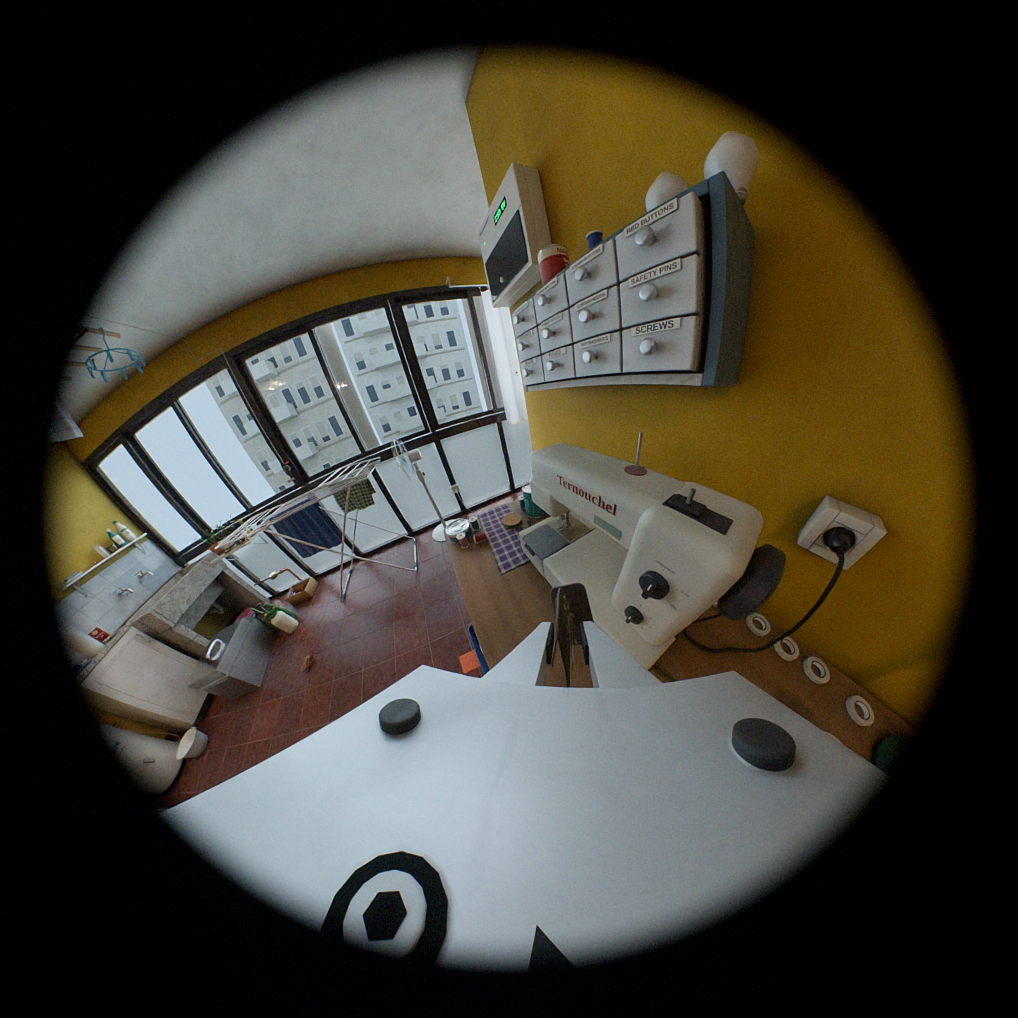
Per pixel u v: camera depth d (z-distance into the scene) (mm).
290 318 717
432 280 1008
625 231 119
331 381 1066
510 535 597
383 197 371
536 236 290
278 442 1036
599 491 233
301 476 1240
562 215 242
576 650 297
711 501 154
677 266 109
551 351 359
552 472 316
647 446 416
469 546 592
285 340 786
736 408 217
